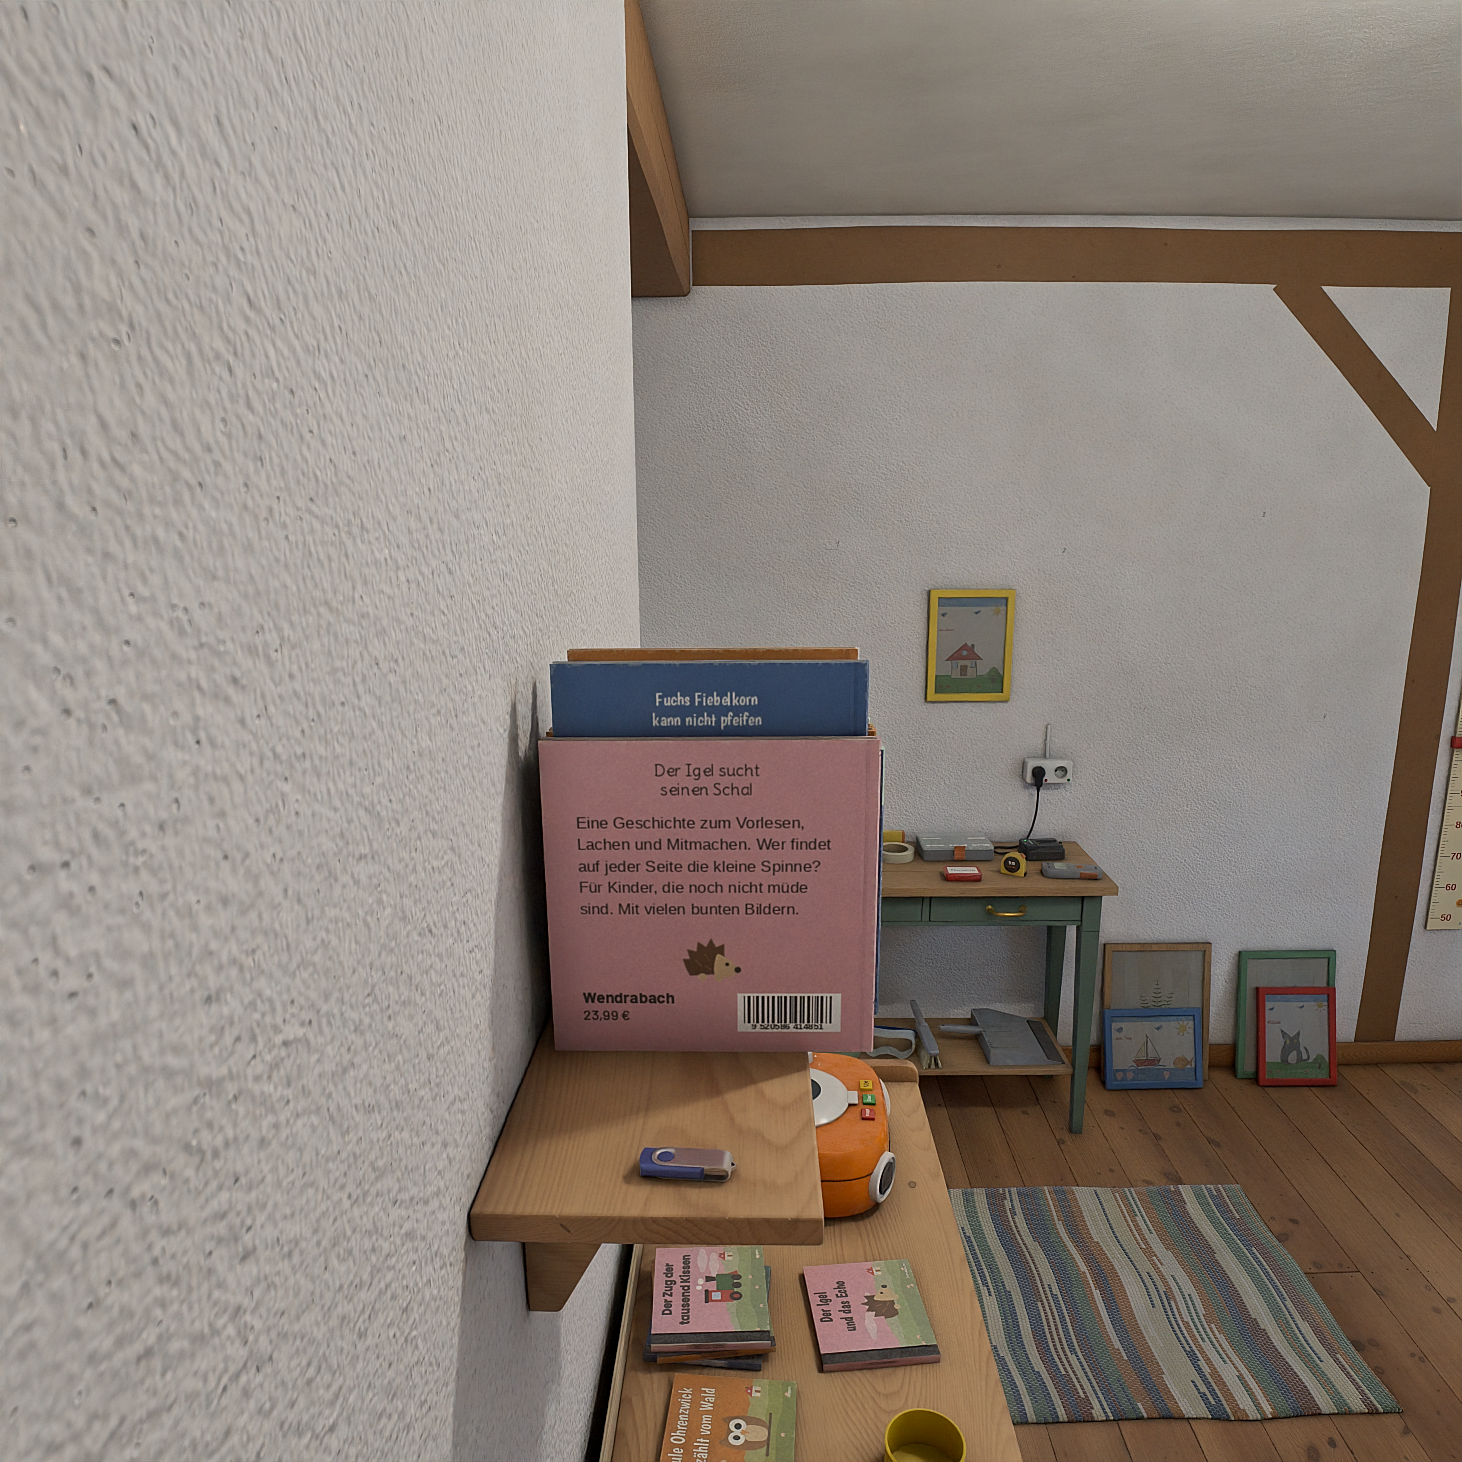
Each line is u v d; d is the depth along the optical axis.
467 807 0.567
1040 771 2.899
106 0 0.241
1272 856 3.003
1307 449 2.744
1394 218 2.599
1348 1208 2.482
